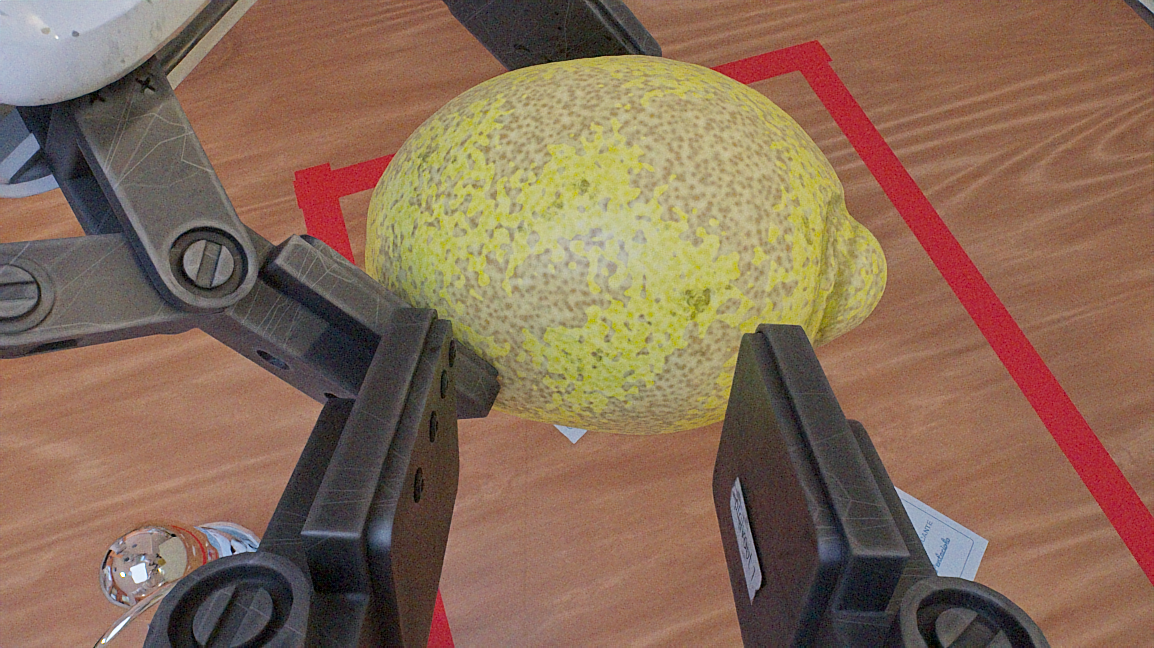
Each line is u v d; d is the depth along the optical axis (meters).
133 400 0.441
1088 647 0.382
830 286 0.117
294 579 0.060
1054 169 0.534
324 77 0.568
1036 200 0.520
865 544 0.063
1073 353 0.463
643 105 0.110
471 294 0.113
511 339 0.114
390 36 0.590
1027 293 0.483
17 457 0.424
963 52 0.590
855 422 0.090
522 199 0.108
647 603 0.391
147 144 0.089
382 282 0.128
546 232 0.107
